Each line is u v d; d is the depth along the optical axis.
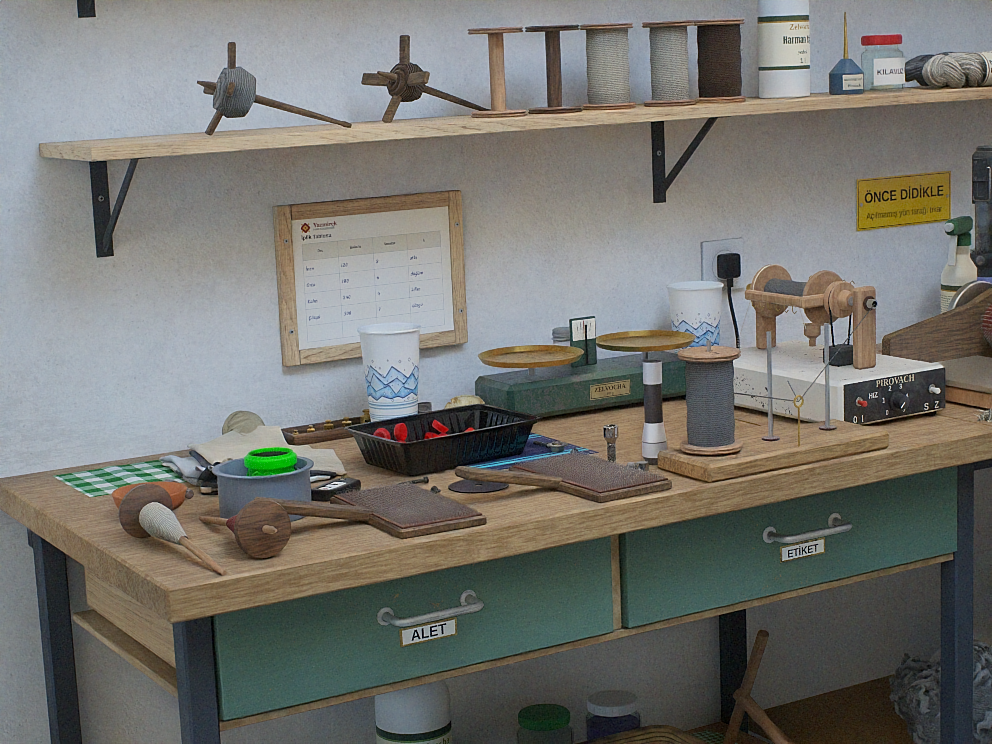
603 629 2.327
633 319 3.005
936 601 3.432
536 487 2.325
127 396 2.587
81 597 2.590
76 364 2.544
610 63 2.746
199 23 2.571
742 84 3.055
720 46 2.833
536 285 2.903
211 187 2.611
